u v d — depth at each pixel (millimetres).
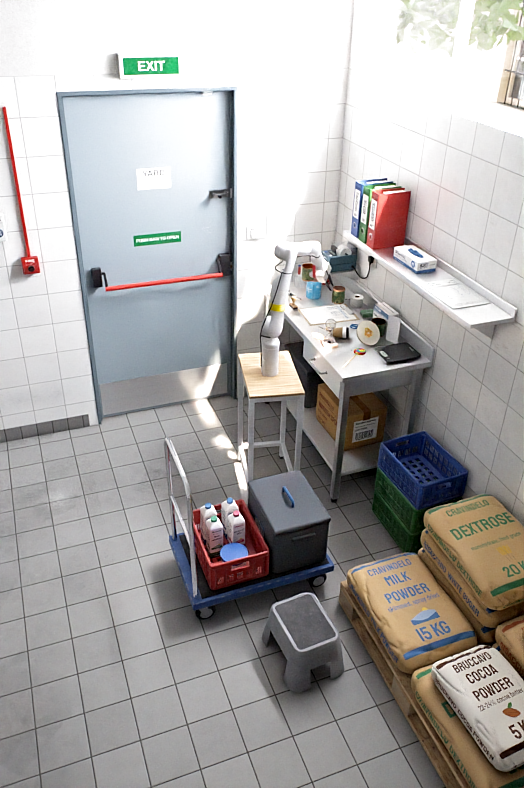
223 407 4914
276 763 2761
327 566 3441
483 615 2969
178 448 4494
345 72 4079
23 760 2744
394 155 3764
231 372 4925
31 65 3473
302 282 4600
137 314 4449
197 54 3731
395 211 3642
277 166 4223
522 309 3008
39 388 4399
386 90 3729
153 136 3920
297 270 4652
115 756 2768
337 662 3064
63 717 2902
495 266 3129
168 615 3362
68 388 4475
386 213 3625
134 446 4499
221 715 2929
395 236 3725
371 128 3943
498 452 3340
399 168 3739
